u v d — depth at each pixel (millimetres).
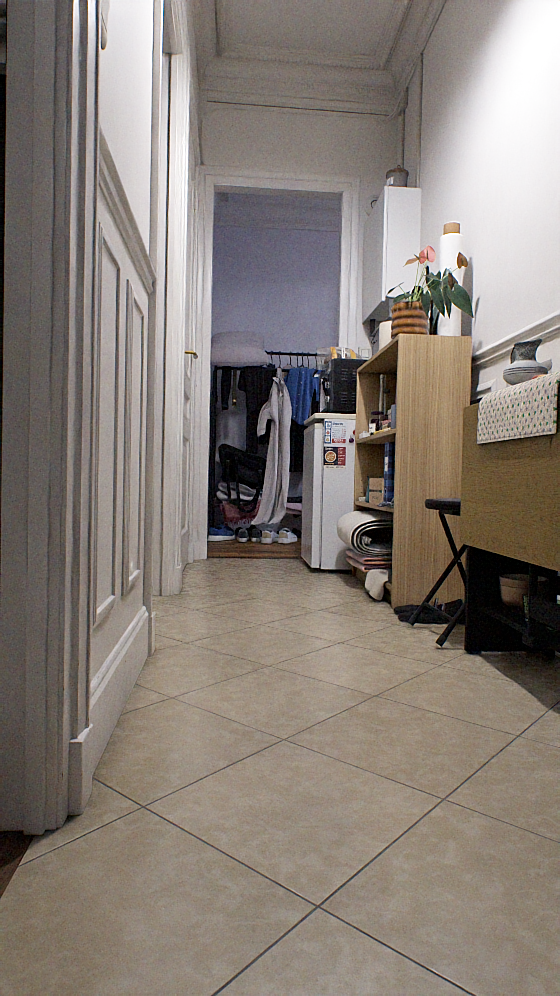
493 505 1615
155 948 667
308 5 3255
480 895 764
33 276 850
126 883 772
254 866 811
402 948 675
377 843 869
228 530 5276
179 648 1826
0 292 936
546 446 1350
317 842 868
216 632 2024
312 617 2275
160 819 917
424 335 2442
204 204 3739
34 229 849
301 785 1028
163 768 1077
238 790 1007
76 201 900
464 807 972
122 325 1329
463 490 1825
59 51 857
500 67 2358
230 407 5705
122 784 1018
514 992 620
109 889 760
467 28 2708
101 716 1112
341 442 3324
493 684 1565
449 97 2920
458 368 2458
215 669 1636
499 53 2369
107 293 1138
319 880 786
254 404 5037
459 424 2464
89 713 977
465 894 766
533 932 703
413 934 696
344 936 690
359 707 1386
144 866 806
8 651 871
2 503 866
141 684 1506
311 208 5634
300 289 5735
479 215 2531
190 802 967
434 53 3158
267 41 3530
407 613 2253
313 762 1113
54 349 867
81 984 618
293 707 1377
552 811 965
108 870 796
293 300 5732
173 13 2346
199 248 3741
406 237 3329
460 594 2482
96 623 1089
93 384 960
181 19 2442
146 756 1121
